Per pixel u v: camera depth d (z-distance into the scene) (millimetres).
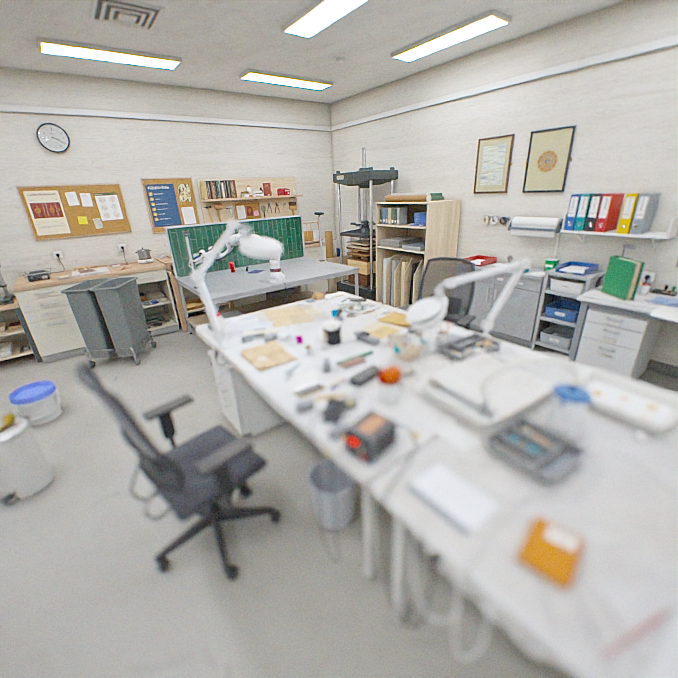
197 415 2902
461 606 1497
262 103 5133
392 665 1318
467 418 1460
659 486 1114
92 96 3997
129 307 3717
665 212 2906
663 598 812
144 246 4769
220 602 1552
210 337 2464
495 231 4132
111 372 3691
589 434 1359
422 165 4682
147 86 4273
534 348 3737
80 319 3572
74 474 2321
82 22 2734
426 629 1424
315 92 5065
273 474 2258
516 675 1272
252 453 1769
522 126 3594
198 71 3978
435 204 4101
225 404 2702
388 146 5048
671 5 2554
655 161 2869
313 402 1578
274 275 3851
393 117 4840
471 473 1203
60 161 3999
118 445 2583
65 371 3756
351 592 1571
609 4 2799
